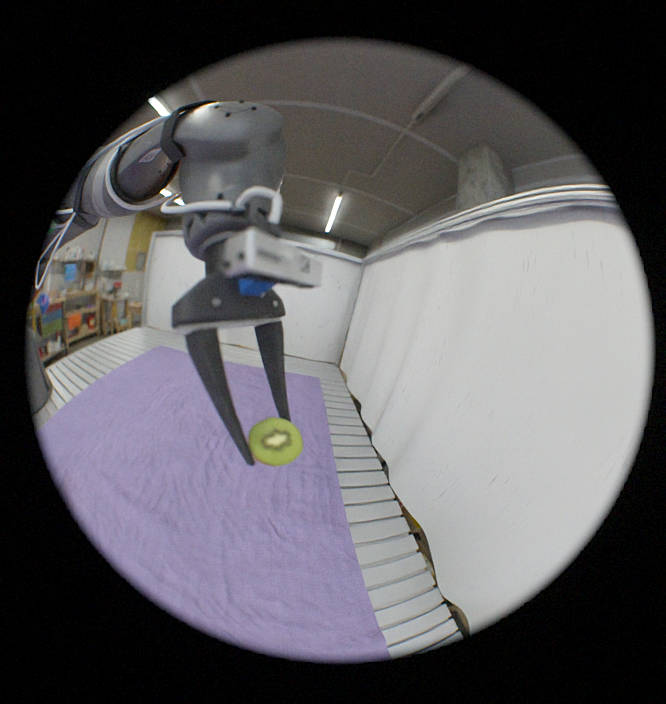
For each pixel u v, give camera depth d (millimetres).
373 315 689
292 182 1749
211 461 281
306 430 475
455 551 136
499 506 124
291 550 169
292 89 325
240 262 87
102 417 182
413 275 466
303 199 2221
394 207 1949
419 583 114
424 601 74
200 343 107
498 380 196
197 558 92
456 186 1098
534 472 103
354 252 3943
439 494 232
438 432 277
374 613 66
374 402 553
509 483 129
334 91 366
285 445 166
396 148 895
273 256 101
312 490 300
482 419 207
